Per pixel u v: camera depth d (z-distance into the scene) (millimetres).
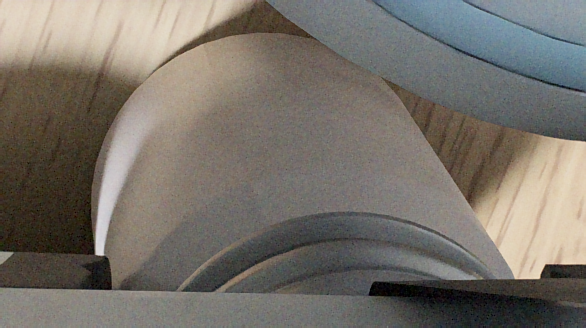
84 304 70
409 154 136
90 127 200
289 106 145
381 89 179
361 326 67
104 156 185
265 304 71
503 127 208
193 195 125
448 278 103
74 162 201
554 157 210
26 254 123
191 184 129
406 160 132
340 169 121
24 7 195
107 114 200
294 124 137
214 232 119
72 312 69
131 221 138
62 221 203
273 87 156
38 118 199
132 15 197
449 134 207
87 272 116
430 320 68
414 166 131
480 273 112
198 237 119
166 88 177
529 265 213
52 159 201
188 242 120
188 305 70
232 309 70
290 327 67
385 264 102
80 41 197
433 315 69
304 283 99
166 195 132
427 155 146
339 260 102
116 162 170
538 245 213
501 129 208
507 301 74
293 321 68
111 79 199
